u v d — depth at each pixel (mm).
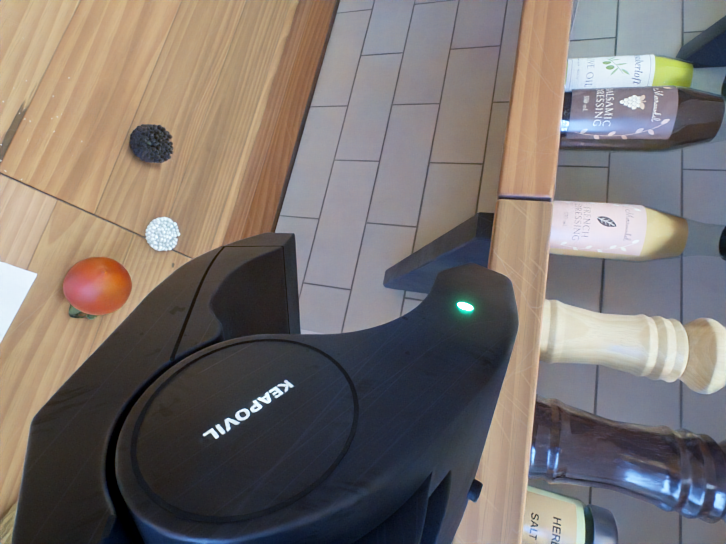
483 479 191
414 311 96
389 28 650
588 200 472
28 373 371
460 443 81
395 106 599
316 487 56
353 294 526
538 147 234
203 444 62
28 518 51
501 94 551
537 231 219
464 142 545
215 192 578
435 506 97
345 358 80
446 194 530
